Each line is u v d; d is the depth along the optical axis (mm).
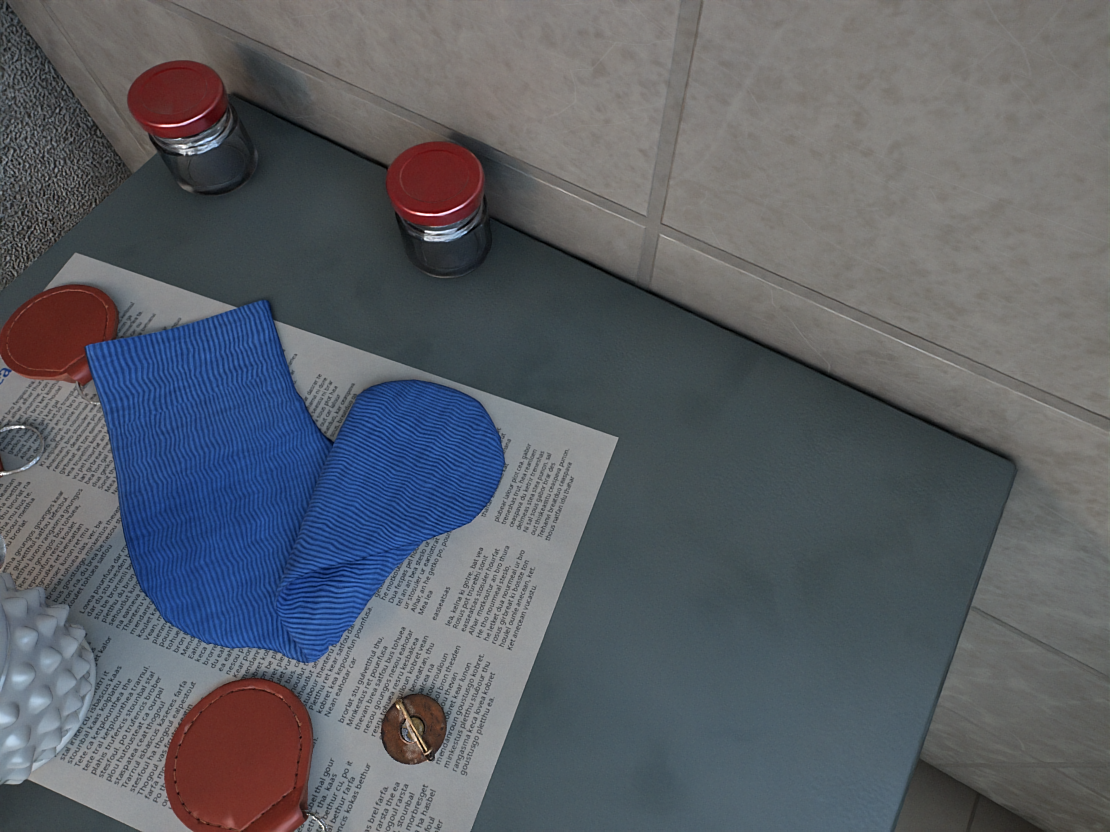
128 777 276
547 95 304
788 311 333
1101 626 409
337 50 353
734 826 269
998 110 215
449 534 316
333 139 419
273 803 267
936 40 209
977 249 256
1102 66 194
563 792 273
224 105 364
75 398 345
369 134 396
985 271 262
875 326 312
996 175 231
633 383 347
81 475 328
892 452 332
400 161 340
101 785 275
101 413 341
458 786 274
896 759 278
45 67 541
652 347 356
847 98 236
